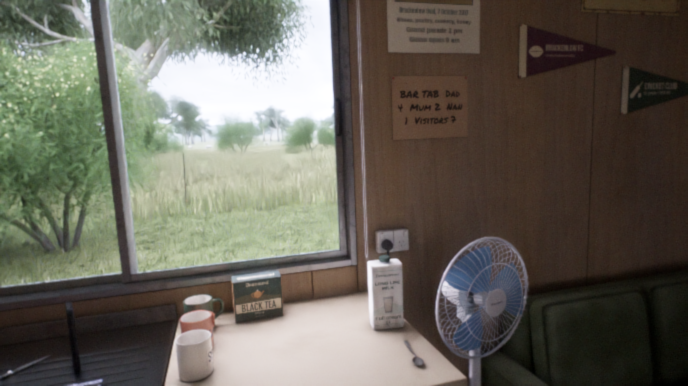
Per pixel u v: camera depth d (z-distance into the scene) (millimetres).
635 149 1853
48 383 1041
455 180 1625
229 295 1437
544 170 1734
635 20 1770
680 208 1968
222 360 1115
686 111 1907
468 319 1174
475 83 1600
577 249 1830
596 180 1814
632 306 1619
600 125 1785
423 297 1647
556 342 1534
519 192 1713
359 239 1544
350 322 1309
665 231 1960
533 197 1735
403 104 1526
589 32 1714
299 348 1161
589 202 1822
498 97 1634
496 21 1593
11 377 1080
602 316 1581
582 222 1820
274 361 1099
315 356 1115
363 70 1473
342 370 1043
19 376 1083
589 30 1713
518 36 1626
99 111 5229
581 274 1853
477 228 1678
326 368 1055
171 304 1381
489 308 1199
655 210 1927
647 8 1776
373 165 1525
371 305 1248
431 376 1003
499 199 1691
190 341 1078
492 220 1693
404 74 1517
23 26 15374
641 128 1848
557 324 1534
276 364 1084
